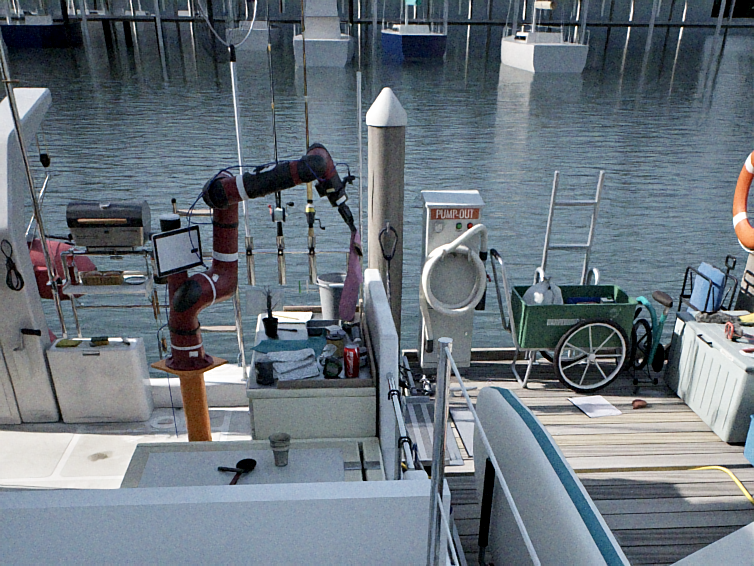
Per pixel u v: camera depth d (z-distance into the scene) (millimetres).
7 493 1600
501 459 3014
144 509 1575
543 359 5649
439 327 5185
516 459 2793
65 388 4551
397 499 1607
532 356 5045
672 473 4227
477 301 4971
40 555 1619
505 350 5593
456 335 5225
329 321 3520
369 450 2966
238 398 4893
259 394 2951
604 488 4084
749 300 5210
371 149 4646
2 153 4082
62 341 4527
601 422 4763
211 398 4880
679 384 5030
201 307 3243
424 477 2151
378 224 4852
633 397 5088
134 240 4248
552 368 5504
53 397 4608
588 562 2101
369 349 3133
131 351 4460
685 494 4040
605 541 2135
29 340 4390
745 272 5194
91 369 4498
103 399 4607
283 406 2987
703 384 4722
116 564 1647
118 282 4351
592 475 4201
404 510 1623
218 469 2821
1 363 4438
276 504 1592
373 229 4889
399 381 5020
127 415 4676
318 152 2901
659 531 3743
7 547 1602
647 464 4313
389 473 2858
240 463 2810
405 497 1605
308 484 1642
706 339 4645
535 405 4967
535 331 4922
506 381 5295
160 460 2881
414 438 4544
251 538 1635
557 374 5046
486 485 3089
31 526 1578
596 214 5161
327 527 1633
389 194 4746
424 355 5289
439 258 4791
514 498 2828
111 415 4669
